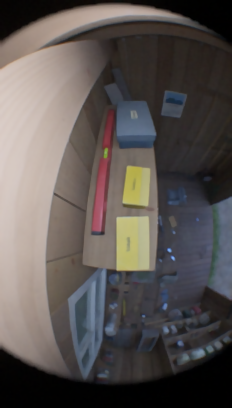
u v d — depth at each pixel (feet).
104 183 1.012
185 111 2.909
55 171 0.305
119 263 0.785
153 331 2.284
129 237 0.836
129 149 1.292
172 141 4.467
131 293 3.154
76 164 0.903
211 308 3.049
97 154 1.318
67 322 0.537
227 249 5.211
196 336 1.622
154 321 2.558
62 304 0.573
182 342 1.577
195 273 5.209
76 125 0.820
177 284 5.190
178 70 1.621
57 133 0.289
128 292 2.938
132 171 1.024
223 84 1.336
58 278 0.603
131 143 1.203
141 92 2.620
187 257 5.645
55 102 0.243
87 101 0.941
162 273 3.261
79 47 0.221
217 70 1.020
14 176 0.167
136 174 1.012
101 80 1.283
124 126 1.111
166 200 3.999
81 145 0.963
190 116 3.039
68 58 0.205
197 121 3.139
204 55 0.793
